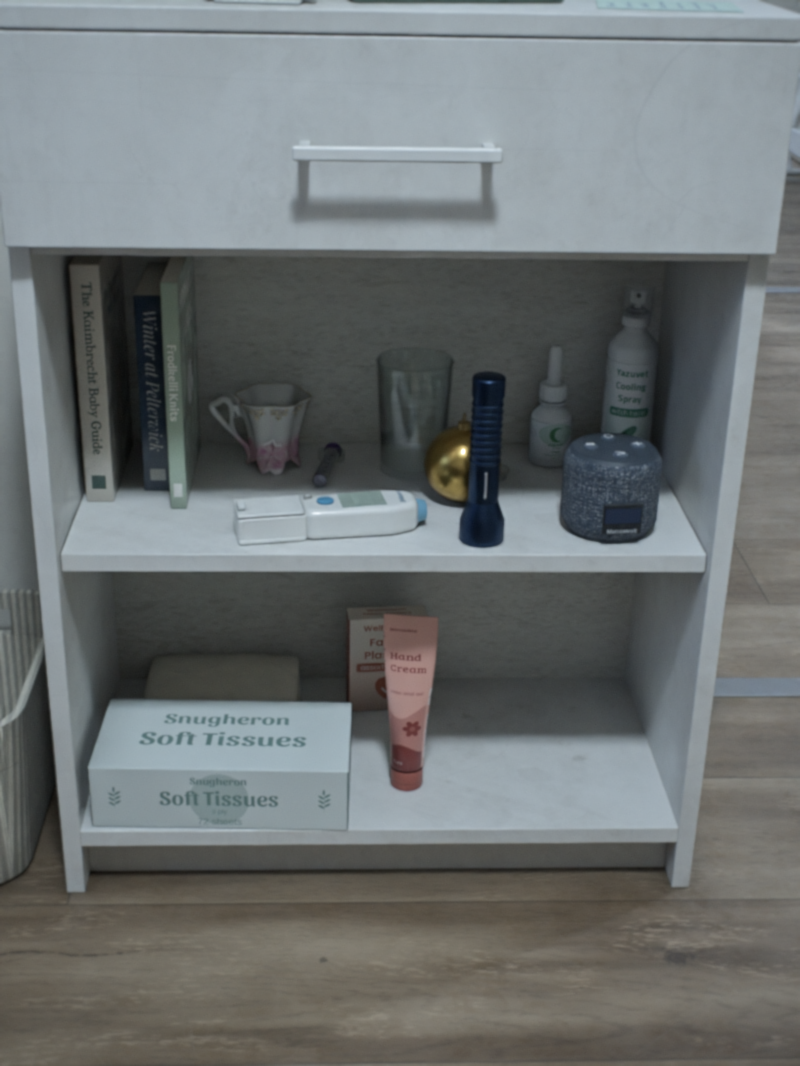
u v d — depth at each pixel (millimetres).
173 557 1189
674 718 1322
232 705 1360
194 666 1470
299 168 1032
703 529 1220
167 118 1015
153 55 997
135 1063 1127
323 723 1335
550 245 1062
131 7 984
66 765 1254
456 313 1371
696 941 1267
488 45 1002
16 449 1454
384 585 1488
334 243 1055
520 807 1329
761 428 2426
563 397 1350
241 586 1483
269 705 1362
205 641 1508
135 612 1491
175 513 1261
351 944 1255
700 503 1230
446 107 1018
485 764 1391
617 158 1037
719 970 1234
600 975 1226
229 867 1342
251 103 1012
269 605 1493
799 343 2862
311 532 1210
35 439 1129
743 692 1646
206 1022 1168
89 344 1220
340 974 1221
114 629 1486
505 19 995
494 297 1366
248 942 1255
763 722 1593
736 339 1122
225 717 1341
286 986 1207
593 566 1206
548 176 1041
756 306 1105
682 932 1277
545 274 1359
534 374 1399
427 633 1292
